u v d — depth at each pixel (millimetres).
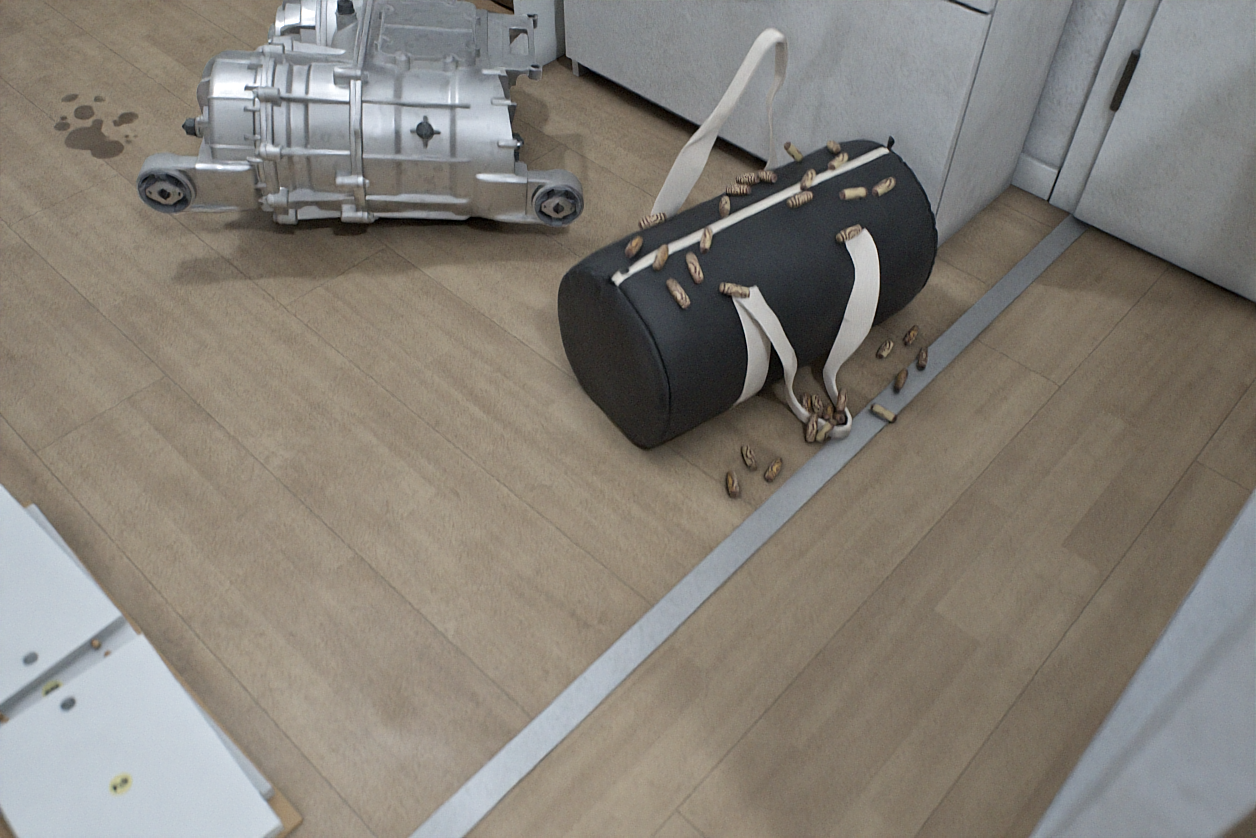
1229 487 1340
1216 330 1531
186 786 1018
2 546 1200
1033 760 1098
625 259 1261
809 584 1238
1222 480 1347
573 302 1322
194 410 1409
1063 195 1699
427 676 1154
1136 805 535
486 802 1061
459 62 1523
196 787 1018
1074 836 590
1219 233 1540
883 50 1448
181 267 1600
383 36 1539
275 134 1465
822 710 1133
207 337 1501
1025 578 1246
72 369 1456
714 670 1163
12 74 1955
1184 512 1313
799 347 1345
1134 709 896
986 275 1607
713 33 1649
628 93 1933
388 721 1119
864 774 1086
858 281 1339
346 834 1040
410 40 1544
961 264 1623
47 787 1016
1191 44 1421
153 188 1474
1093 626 1204
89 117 1863
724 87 1697
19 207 1693
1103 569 1256
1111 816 555
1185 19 1409
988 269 1616
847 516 1303
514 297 1563
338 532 1280
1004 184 1731
